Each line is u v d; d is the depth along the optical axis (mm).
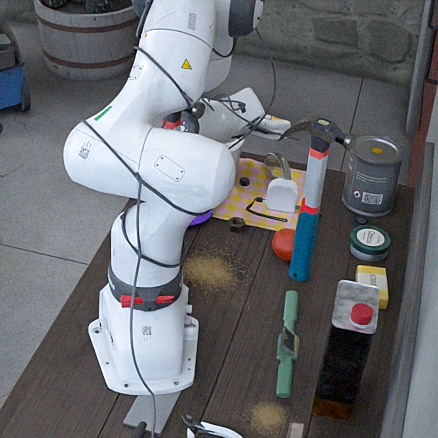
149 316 1342
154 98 1221
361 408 1313
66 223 3190
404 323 1312
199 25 1227
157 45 1223
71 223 3190
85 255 3040
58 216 3226
